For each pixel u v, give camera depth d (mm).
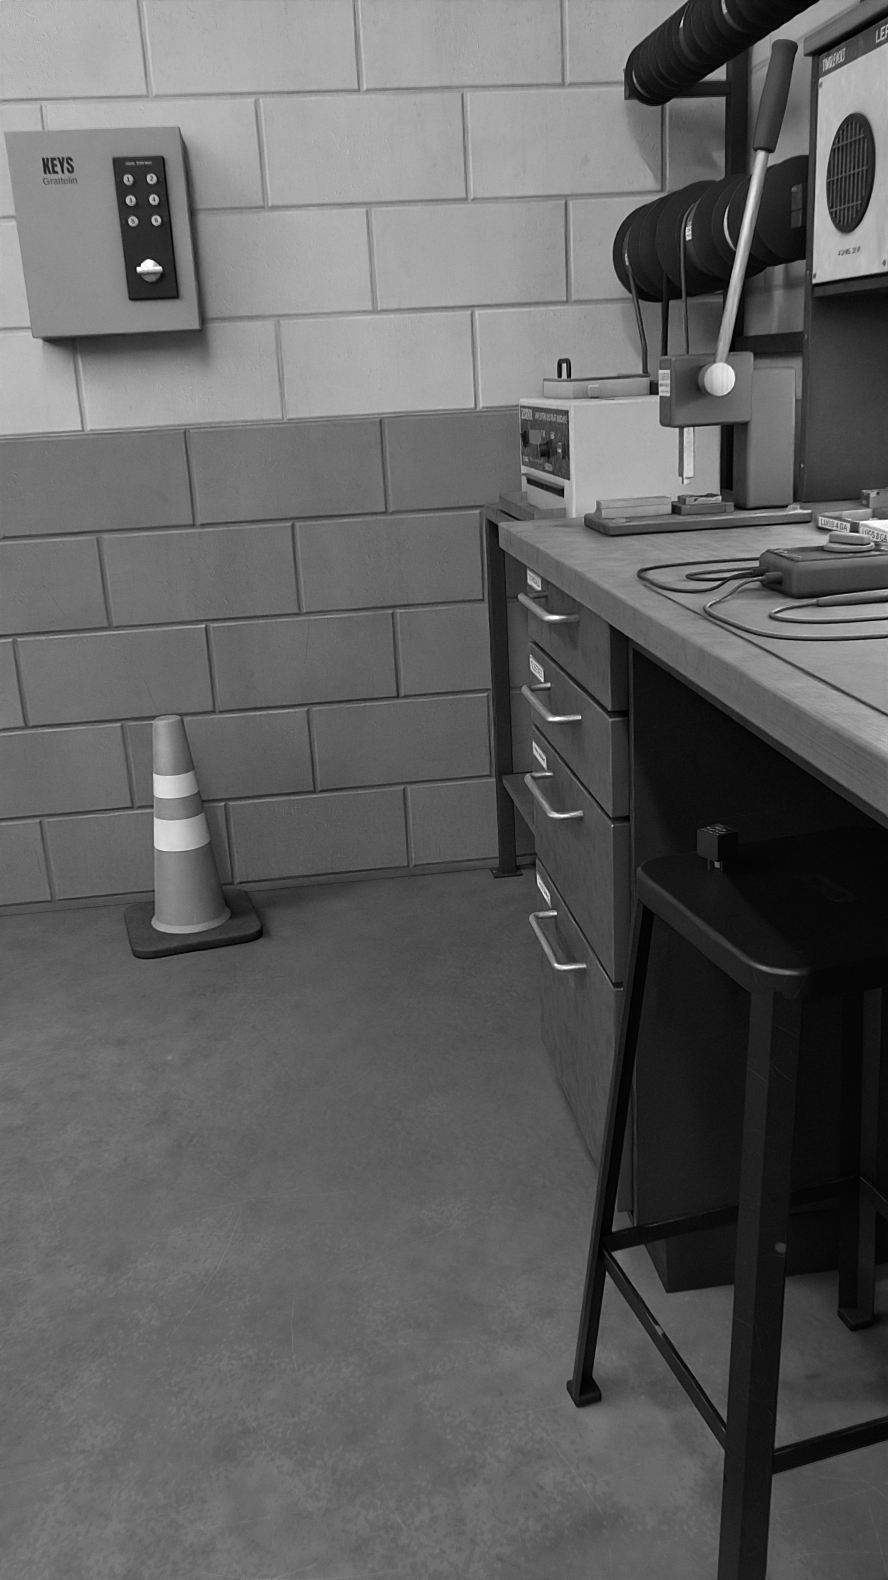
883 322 1781
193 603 2826
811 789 1446
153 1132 2046
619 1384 1494
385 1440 1434
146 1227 1817
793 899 1148
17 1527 1349
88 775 2906
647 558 1416
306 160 2600
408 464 2800
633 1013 1314
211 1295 1675
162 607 2820
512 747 3019
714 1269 1633
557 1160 1919
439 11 2554
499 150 2642
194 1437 1452
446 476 2819
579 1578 1259
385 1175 1905
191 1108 2108
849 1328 1554
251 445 2746
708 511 1640
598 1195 1371
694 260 2219
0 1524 1354
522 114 2628
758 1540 1120
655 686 1386
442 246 2681
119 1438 1456
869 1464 1370
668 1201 1581
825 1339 1545
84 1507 1369
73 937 2787
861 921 1097
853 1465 1369
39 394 2661
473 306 2724
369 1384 1514
